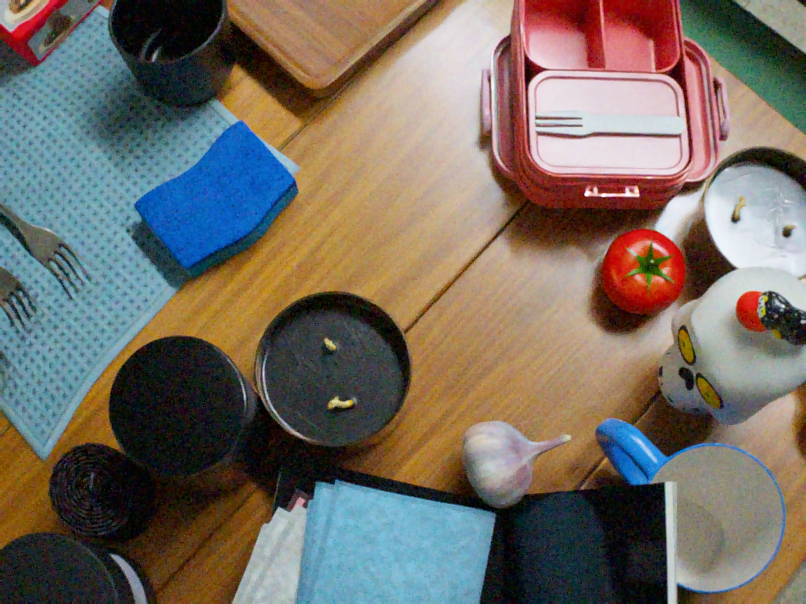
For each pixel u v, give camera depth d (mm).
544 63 788
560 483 723
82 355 745
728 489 671
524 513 687
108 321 752
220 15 771
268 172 754
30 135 794
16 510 714
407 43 815
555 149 719
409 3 790
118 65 809
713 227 727
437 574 673
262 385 695
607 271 728
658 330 752
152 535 711
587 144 720
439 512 695
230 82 806
